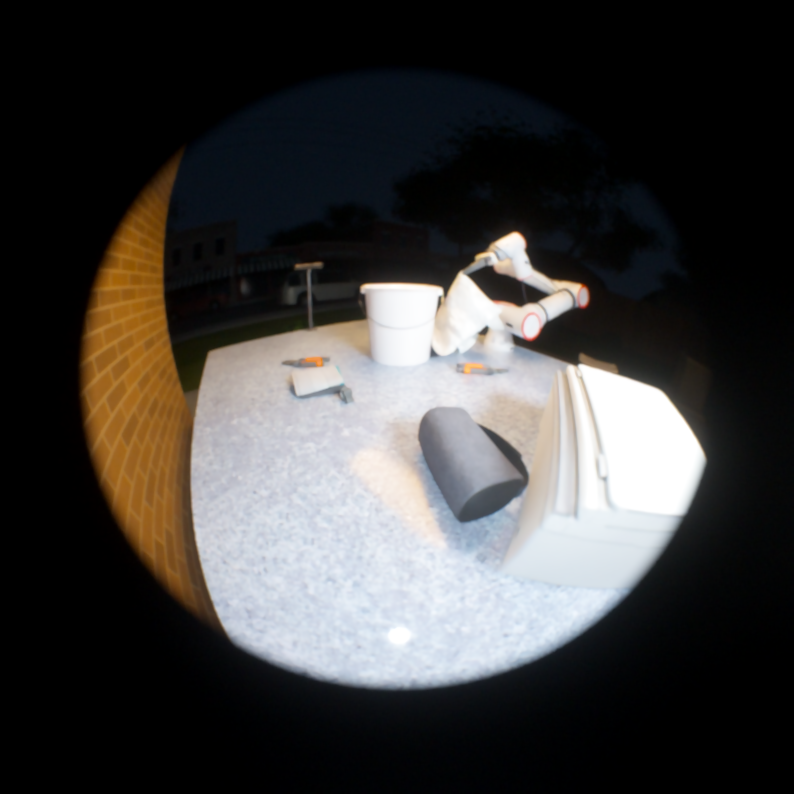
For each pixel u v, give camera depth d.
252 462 0.360
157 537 0.289
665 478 0.096
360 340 1.103
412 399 0.605
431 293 0.729
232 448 0.384
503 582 0.179
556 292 0.968
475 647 0.099
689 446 0.111
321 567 0.205
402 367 0.802
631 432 0.175
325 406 0.561
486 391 0.649
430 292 0.724
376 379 0.711
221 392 0.594
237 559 0.181
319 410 0.543
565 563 0.138
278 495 0.304
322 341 1.090
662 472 0.105
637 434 0.169
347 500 0.314
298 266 1.110
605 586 0.105
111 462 0.223
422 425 0.391
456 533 0.261
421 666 0.083
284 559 0.204
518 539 0.197
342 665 0.079
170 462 0.666
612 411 0.222
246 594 0.137
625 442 0.163
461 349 0.937
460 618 0.142
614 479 0.124
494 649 0.090
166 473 0.583
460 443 0.310
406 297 0.698
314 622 0.130
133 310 0.488
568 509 0.135
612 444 0.165
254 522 0.247
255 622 0.104
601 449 0.170
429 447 0.354
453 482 0.274
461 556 0.226
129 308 0.447
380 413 0.542
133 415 0.440
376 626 0.136
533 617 0.118
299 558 0.211
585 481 0.144
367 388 0.655
